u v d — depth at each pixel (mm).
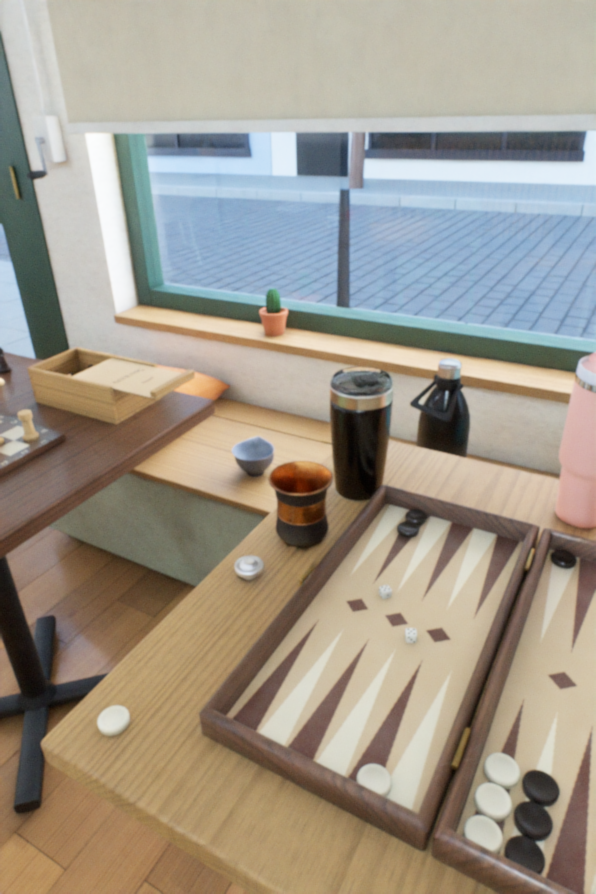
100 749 576
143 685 638
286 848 495
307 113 1444
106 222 1985
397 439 1753
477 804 508
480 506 894
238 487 1562
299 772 527
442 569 769
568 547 782
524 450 1591
